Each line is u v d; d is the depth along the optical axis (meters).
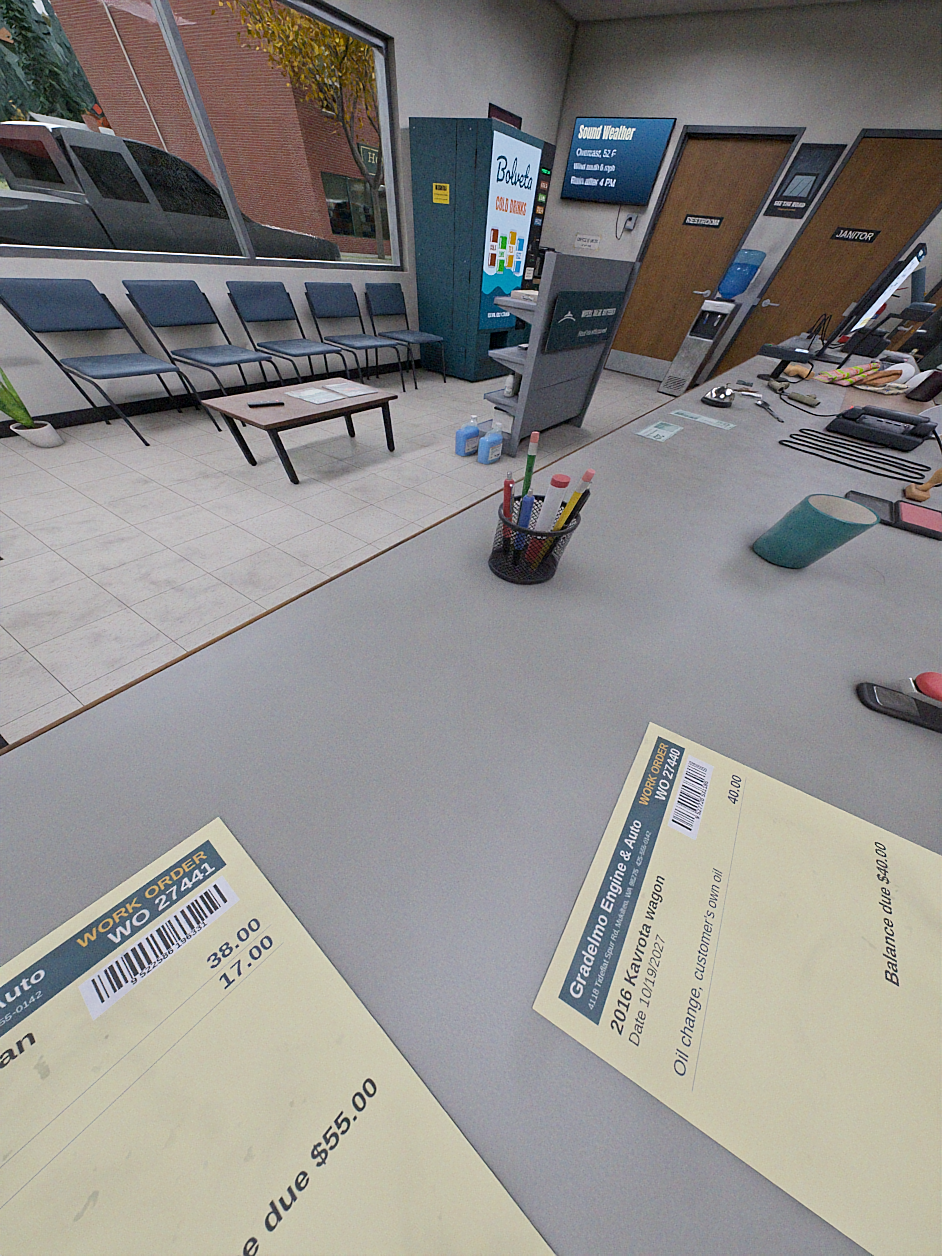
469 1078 0.164
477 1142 0.152
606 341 2.575
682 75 2.903
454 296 3.236
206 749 0.252
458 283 3.139
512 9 2.610
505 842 0.229
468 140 2.447
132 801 0.226
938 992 0.198
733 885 0.223
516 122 3.126
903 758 0.296
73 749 0.244
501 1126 0.156
